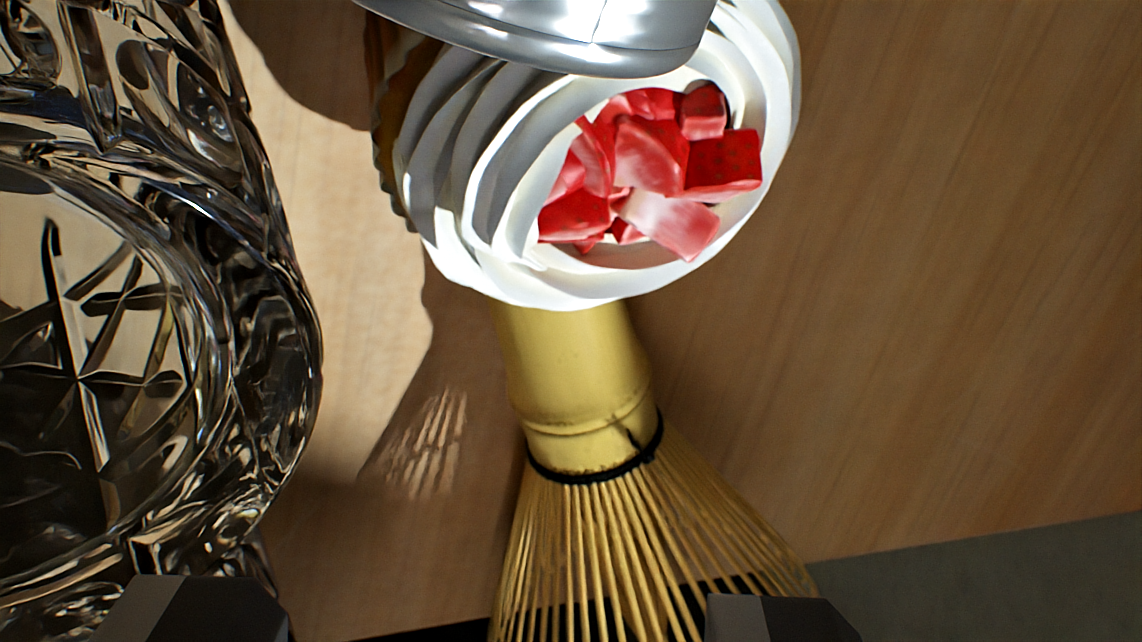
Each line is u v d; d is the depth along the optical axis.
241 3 0.251
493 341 0.323
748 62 0.232
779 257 0.336
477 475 0.350
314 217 0.285
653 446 0.310
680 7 0.148
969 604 0.602
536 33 0.141
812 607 0.096
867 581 0.663
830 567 0.688
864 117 0.317
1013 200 0.351
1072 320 0.390
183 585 0.096
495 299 0.288
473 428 0.339
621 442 0.303
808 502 0.404
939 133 0.328
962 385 0.393
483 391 0.332
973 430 0.408
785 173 0.320
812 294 0.349
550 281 0.252
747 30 0.234
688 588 0.704
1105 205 0.364
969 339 0.380
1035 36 0.319
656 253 0.258
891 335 0.369
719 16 0.232
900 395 0.386
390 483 0.342
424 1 0.140
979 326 0.378
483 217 0.230
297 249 0.288
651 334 0.339
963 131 0.330
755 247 0.332
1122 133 0.348
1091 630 0.544
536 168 0.227
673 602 0.697
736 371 0.358
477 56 0.227
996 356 0.389
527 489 0.318
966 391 0.395
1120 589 0.530
